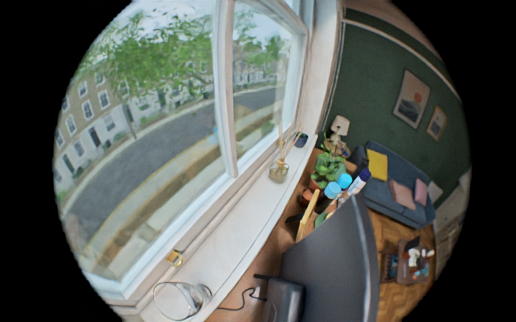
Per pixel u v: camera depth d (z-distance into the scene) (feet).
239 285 1.087
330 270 0.331
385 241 3.195
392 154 4.049
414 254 1.330
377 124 4.323
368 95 3.863
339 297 0.198
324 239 0.478
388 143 4.373
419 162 3.331
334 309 0.175
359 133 5.182
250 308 0.840
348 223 0.344
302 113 2.566
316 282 0.377
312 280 0.418
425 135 2.525
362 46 2.544
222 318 0.670
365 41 2.275
